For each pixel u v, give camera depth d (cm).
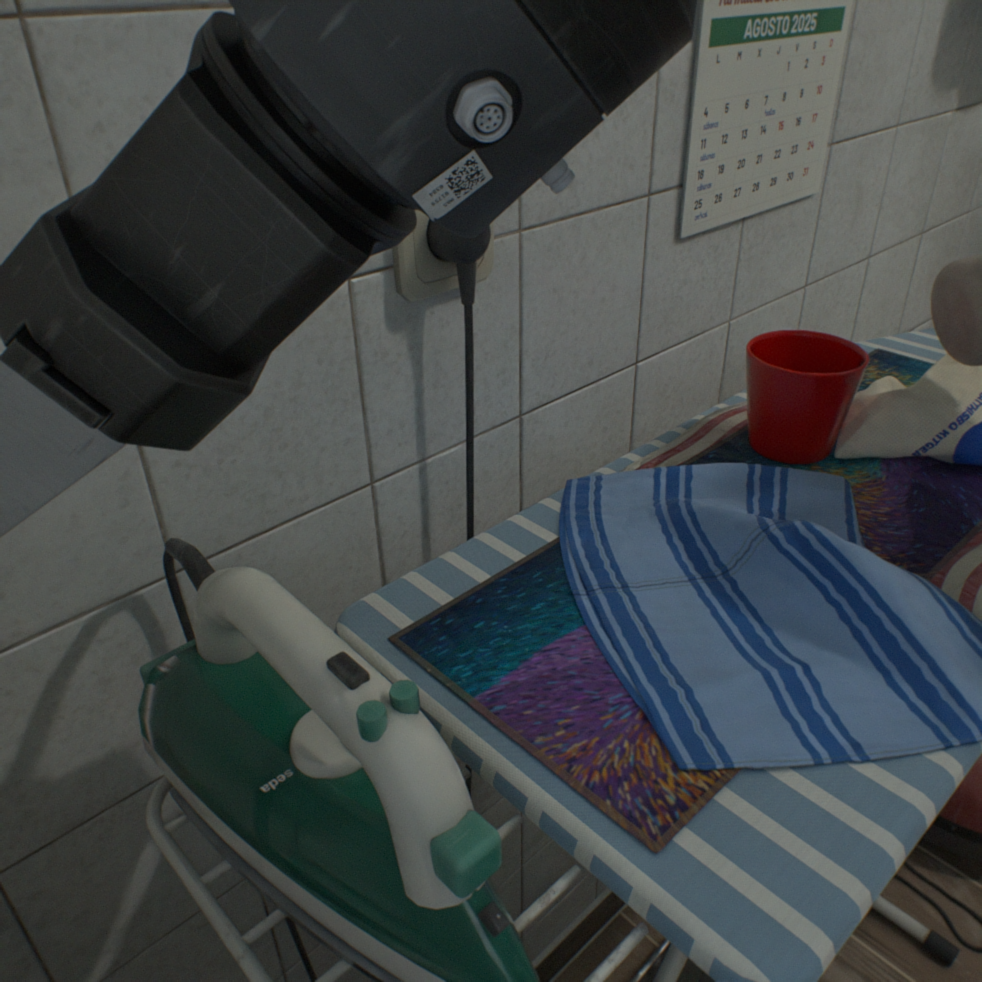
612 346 74.9
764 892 39.3
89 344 17.1
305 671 35.9
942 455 70.3
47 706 49.9
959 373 70.9
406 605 57.5
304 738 39.2
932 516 65.0
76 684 50.7
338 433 57.2
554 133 18.1
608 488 68.6
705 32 66.7
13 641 46.9
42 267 17.0
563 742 46.9
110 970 61.4
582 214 66.0
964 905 127.7
